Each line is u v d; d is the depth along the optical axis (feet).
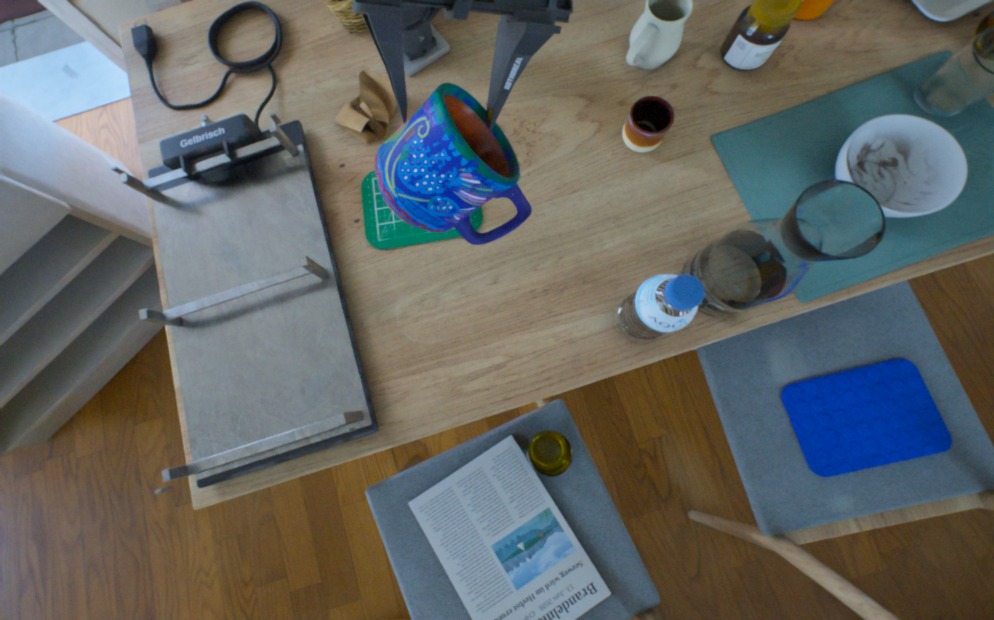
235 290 2.086
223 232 2.308
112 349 4.467
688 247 2.178
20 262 3.613
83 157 4.413
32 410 4.389
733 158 2.248
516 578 2.754
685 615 3.950
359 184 2.397
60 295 4.063
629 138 2.235
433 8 2.167
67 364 4.463
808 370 2.897
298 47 2.623
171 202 2.372
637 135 2.167
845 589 2.236
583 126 2.362
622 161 2.302
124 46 2.729
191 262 2.287
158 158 2.538
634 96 2.376
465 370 2.140
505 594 2.740
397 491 2.947
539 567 2.757
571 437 2.930
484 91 2.456
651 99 2.167
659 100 2.158
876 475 2.738
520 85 2.446
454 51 2.528
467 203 1.133
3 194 2.789
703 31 2.425
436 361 2.161
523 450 2.938
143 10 4.729
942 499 2.699
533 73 2.455
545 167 2.330
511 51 1.099
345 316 2.167
